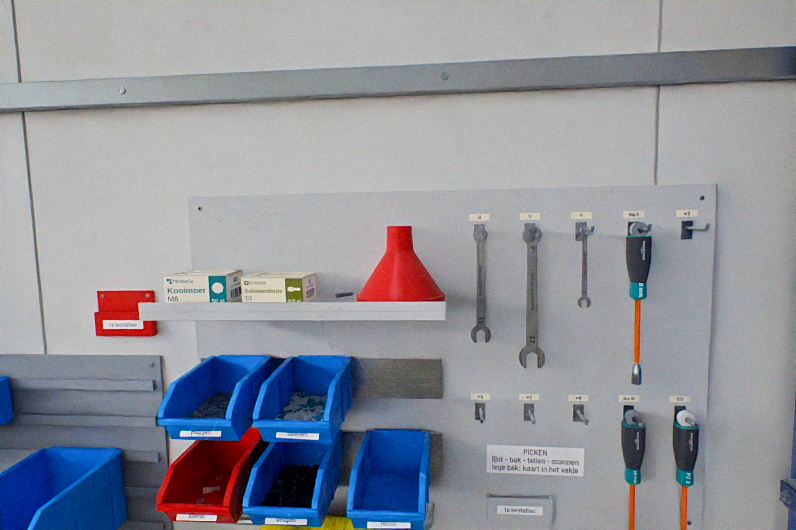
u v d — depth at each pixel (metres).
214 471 0.833
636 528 0.800
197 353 0.837
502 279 0.779
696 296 0.755
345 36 0.776
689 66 0.716
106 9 0.806
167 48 0.803
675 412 0.774
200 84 0.782
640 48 0.740
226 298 0.710
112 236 0.844
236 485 0.706
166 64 0.806
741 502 0.794
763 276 0.757
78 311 0.864
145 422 0.857
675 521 0.793
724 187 0.749
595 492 0.800
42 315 0.875
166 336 0.854
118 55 0.812
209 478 0.813
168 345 0.856
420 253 0.786
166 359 0.858
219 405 0.766
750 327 0.766
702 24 0.729
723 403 0.781
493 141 0.772
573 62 0.729
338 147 0.795
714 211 0.740
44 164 0.842
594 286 0.767
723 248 0.758
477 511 0.821
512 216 0.767
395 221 0.785
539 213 0.763
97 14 0.808
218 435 0.678
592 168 0.763
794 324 0.760
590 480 0.799
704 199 0.740
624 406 0.780
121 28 0.807
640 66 0.722
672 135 0.748
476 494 0.818
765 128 0.735
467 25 0.758
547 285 0.773
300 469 0.813
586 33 0.744
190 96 0.786
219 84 0.780
